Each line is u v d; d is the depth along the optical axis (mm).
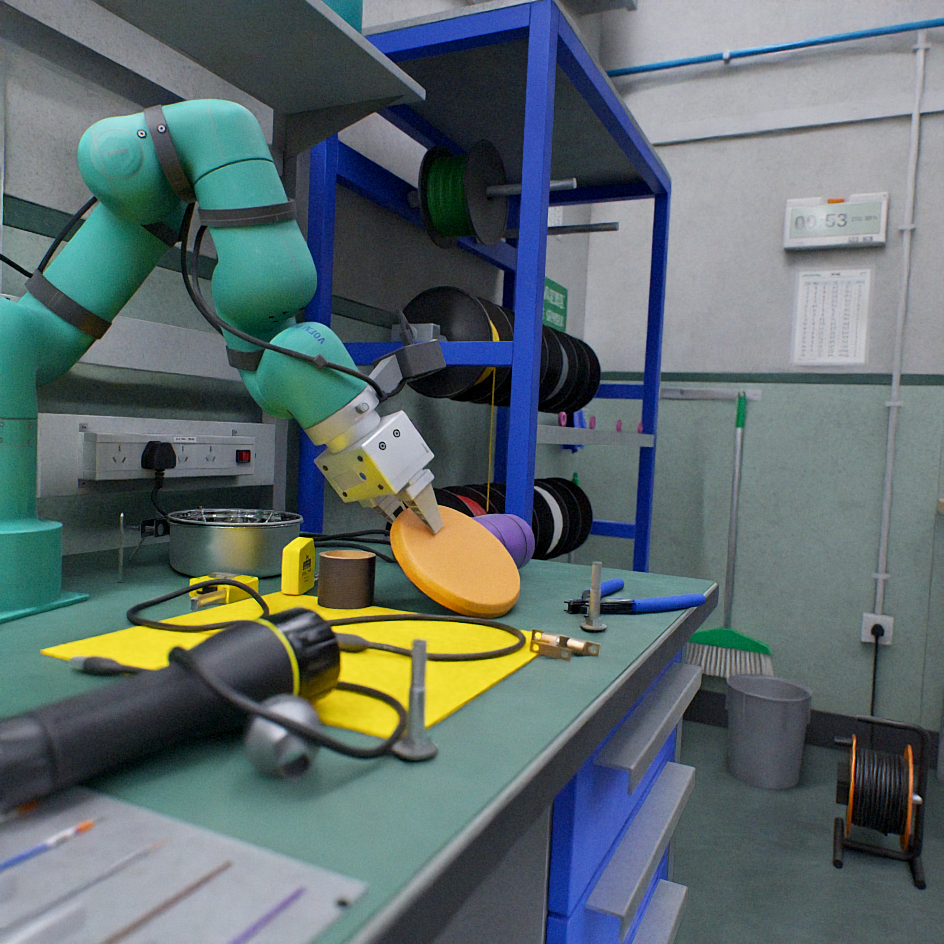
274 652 448
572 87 1478
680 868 1817
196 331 1129
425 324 1293
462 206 1507
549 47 1186
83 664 544
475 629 712
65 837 327
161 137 691
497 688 559
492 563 818
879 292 2507
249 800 375
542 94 1191
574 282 2797
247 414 1323
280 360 721
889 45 2477
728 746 2380
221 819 356
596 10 2637
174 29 1017
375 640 659
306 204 1426
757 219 2658
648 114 2806
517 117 1629
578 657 648
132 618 679
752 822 2057
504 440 2172
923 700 2483
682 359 2777
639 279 2835
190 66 1164
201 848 327
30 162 951
